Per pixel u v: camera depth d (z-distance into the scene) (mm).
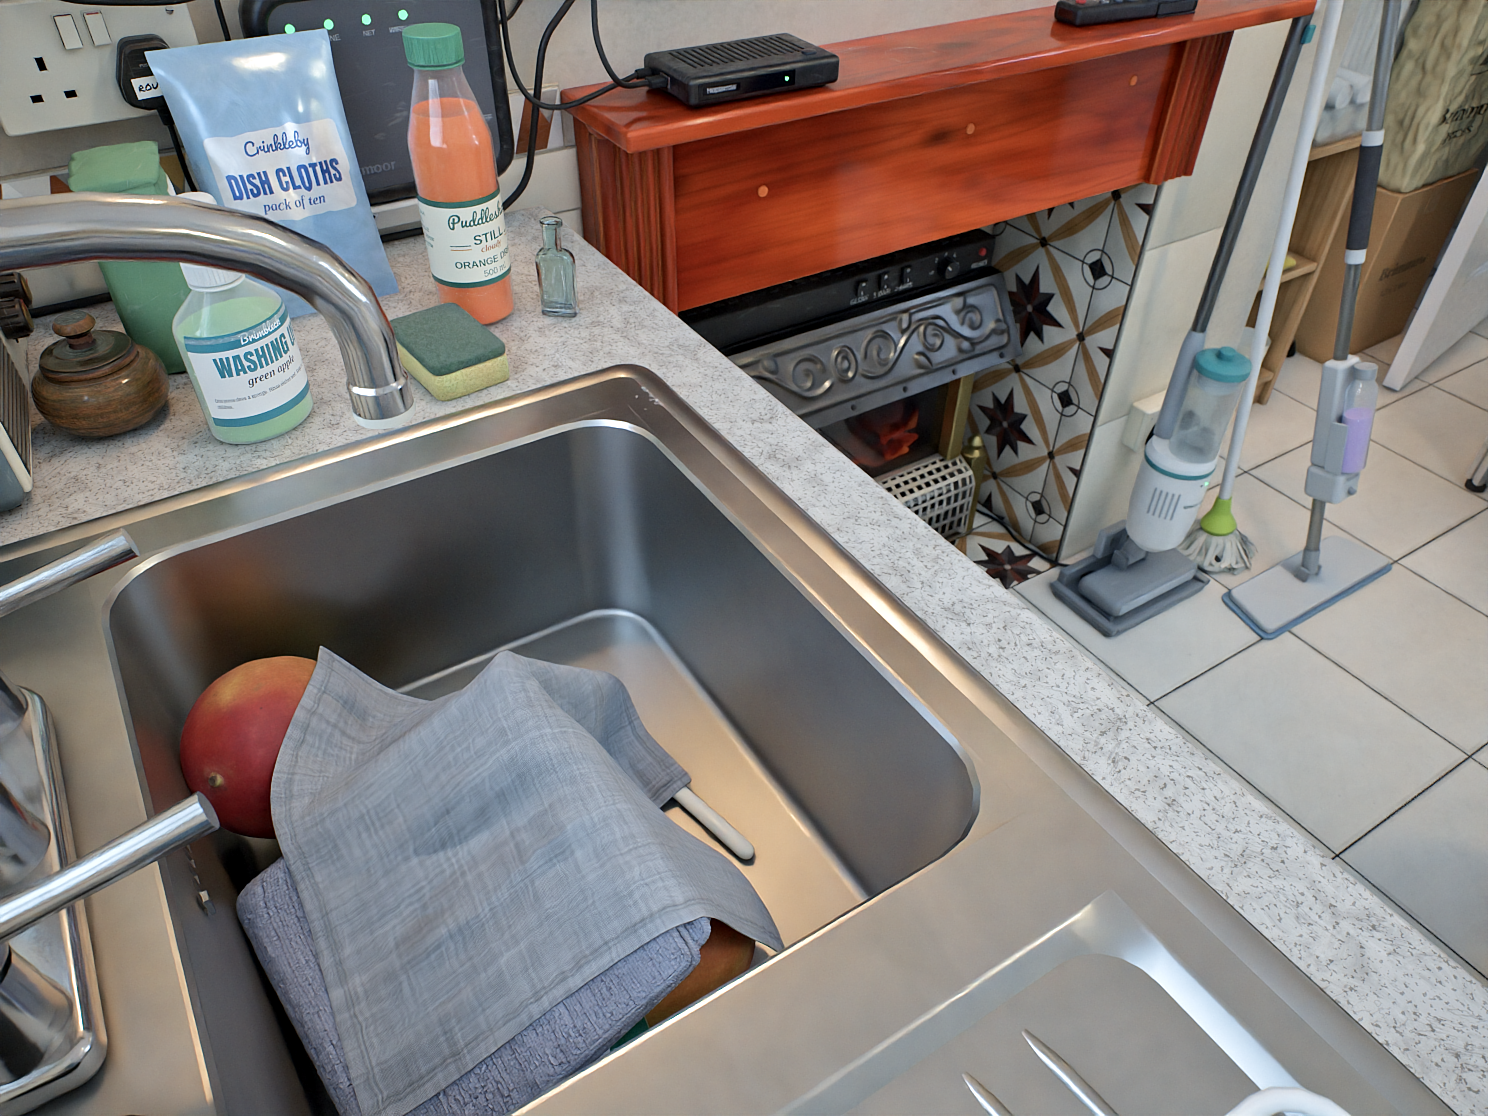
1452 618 1954
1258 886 470
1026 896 461
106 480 692
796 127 1128
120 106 787
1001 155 1316
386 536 709
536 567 792
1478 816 1616
